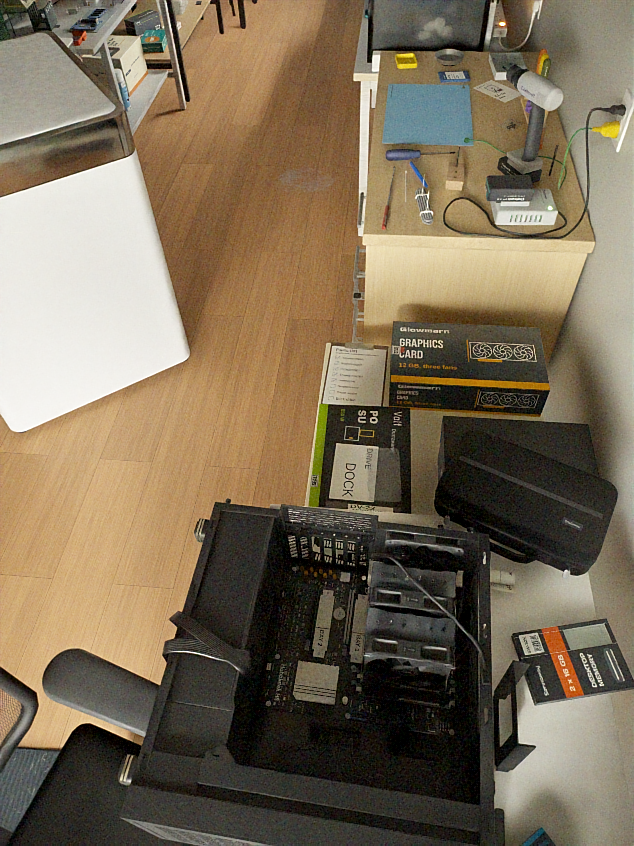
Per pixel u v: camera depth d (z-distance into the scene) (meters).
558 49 2.044
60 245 1.898
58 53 2.018
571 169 1.771
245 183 3.353
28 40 2.095
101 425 2.326
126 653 1.792
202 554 0.959
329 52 4.401
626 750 1.224
